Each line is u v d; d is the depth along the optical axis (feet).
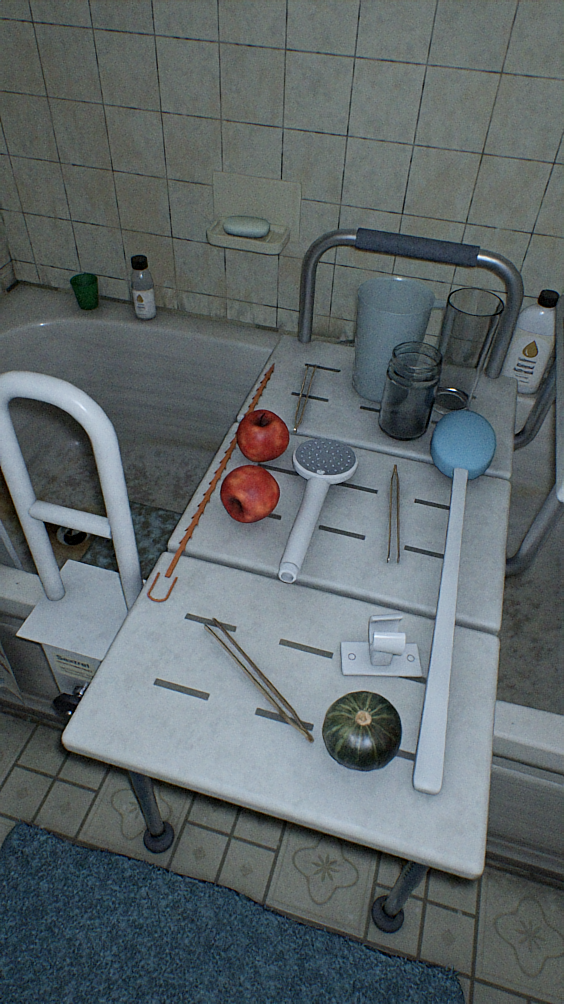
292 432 3.208
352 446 3.159
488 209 3.534
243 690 2.221
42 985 2.875
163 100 3.625
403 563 2.627
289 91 3.416
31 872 3.175
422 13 3.037
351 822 1.937
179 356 4.490
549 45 2.986
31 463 4.774
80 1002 2.859
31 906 3.097
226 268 4.221
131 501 4.706
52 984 2.897
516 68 3.078
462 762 2.073
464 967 3.018
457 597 2.519
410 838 1.912
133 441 5.006
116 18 3.412
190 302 4.474
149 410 4.838
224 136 3.664
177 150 3.791
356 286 4.052
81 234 4.352
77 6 3.426
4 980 2.891
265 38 3.284
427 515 2.815
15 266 4.684
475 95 3.197
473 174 3.438
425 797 1.994
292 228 3.891
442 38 3.080
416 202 3.614
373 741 1.917
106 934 3.034
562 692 3.551
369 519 2.788
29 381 1.981
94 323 4.460
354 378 3.496
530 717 2.545
